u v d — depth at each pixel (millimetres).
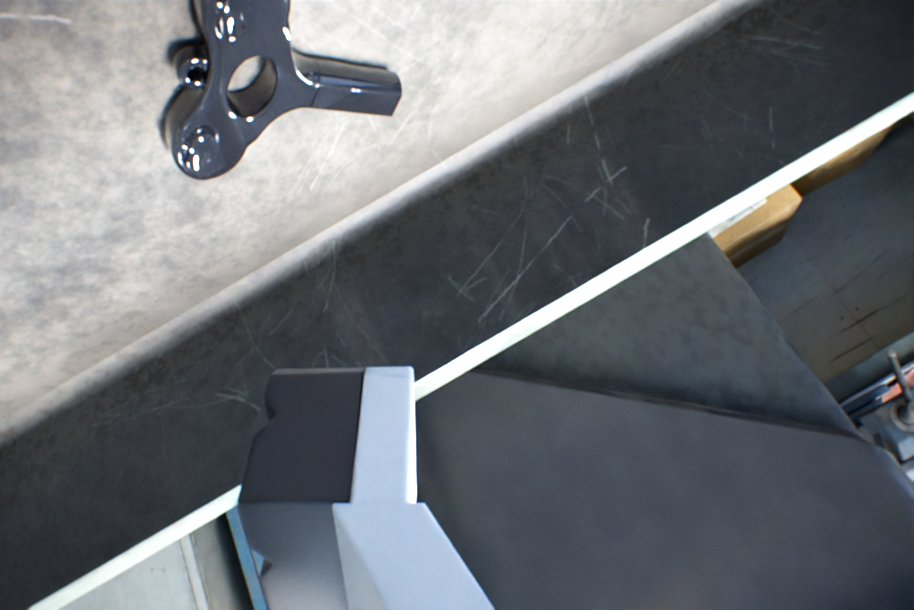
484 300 198
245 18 129
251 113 149
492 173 212
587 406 704
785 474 687
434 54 172
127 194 161
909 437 1178
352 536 50
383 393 62
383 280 207
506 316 195
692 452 689
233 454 198
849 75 199
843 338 2122
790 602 619
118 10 125
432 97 184
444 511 640
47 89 131
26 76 127
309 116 169
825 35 205
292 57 140
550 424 688
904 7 202
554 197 205
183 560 1765
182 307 208
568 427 689
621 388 735
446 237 208
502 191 209
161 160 158
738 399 743
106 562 194
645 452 683
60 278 174
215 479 196
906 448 1182
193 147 150
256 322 211
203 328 214
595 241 197
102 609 1767
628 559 624
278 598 62
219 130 147
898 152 2292
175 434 204
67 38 124
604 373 743
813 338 2141
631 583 613
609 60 209
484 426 679
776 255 2257
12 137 135
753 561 636
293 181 185
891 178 2266
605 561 621
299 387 62
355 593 55
